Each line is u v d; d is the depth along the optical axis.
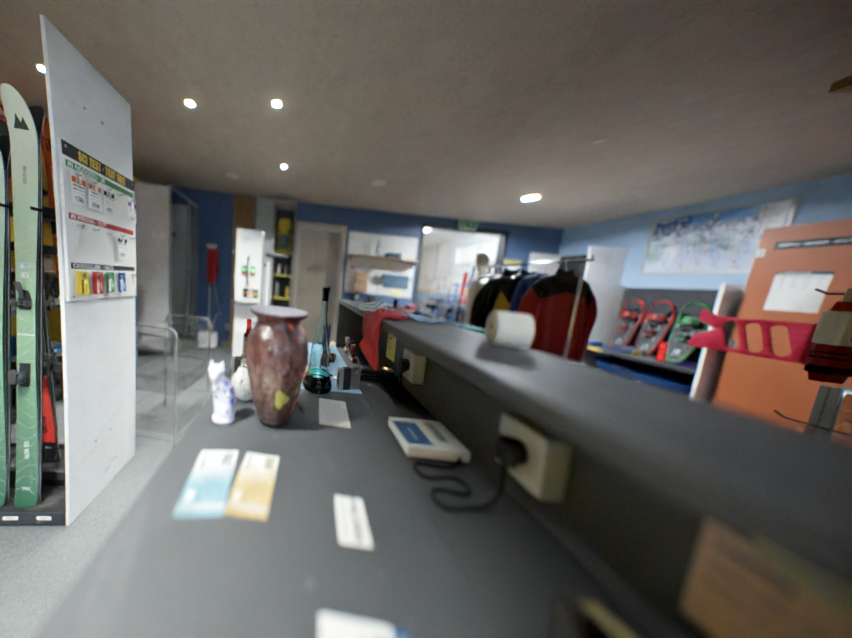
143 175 3.975
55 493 1.454
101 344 1.427
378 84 1.704
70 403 1.262
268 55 1.572
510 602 0.323
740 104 1.744
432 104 1.842
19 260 1.274
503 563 0.367
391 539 0.377
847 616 0.225
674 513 0.301
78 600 0.284
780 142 2.099
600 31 1.313
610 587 0.351
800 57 1.452
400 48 1.446
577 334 2.230
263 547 0.348
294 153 2.731
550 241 4.624
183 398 2.633
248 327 0.916
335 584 0.315
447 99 1.785
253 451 0.527
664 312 3.352
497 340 0.506
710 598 0.280
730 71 1.521
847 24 1.311
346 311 1.414
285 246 4.220
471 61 1.494
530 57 1.453
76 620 0.270
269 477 0.462
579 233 4.359
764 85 1.610
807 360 1.820
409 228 4.525
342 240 4.506
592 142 2.148
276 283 4.376
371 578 0.326
